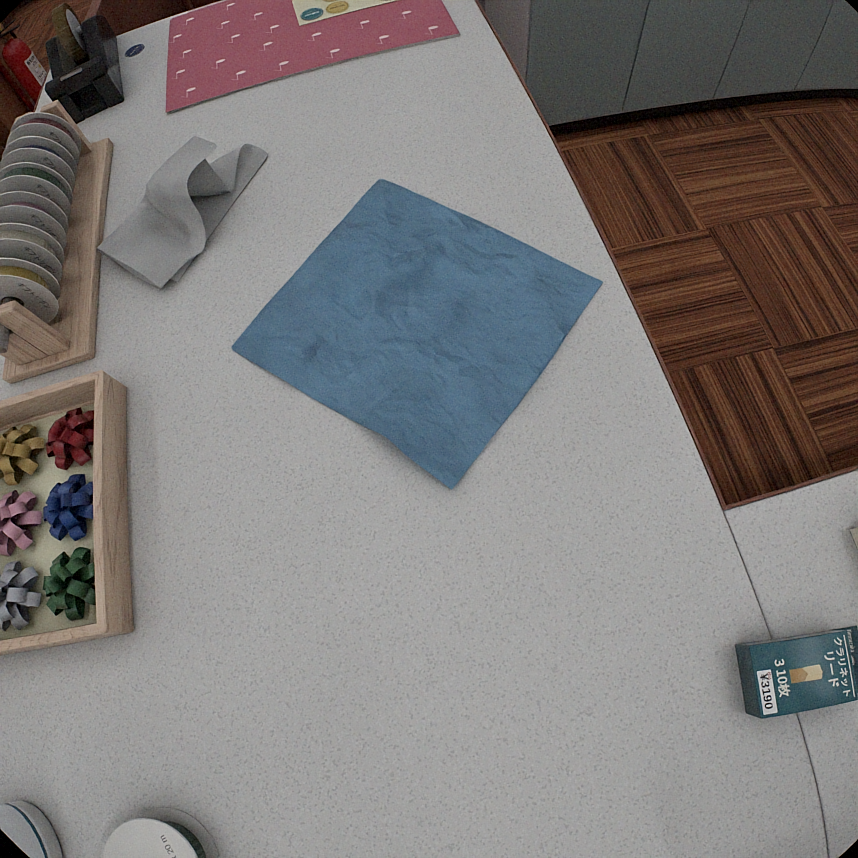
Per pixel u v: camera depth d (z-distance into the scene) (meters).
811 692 0.301
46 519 0.388
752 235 1.518
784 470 1.255
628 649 0.342
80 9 2.493
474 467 0.397
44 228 0.457
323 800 0.323
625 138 1.700
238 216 0.511
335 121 0.551
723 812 0.299
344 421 0.420
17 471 0.411
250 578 0.380
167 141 0.568
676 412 0.400
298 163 0.532
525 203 0.487
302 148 0.540
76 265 0.494
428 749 0.330
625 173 1.641
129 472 0.419
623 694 0.332
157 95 0.606
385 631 0.360
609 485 0.384
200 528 0.397
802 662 0.309
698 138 1.681
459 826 0.311
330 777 0.328
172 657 0.363
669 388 0.408
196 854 0.292
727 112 1.722
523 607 0.358
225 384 0.442
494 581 0.366
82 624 0.372
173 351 0.459
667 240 1.532
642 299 1.464
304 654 0.358
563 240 0.468
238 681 0.354
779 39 1.407
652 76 1.496
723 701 0.324
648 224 1.559
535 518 0.380
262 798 0.325
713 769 0.310
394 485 0.397
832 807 0.289
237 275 0.484
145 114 0.593
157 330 0.469
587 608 0.354
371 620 0.363
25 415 0.436
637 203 1.591
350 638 0.360
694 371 1.372
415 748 0.331
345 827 0.316
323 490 0.401
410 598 0.367
